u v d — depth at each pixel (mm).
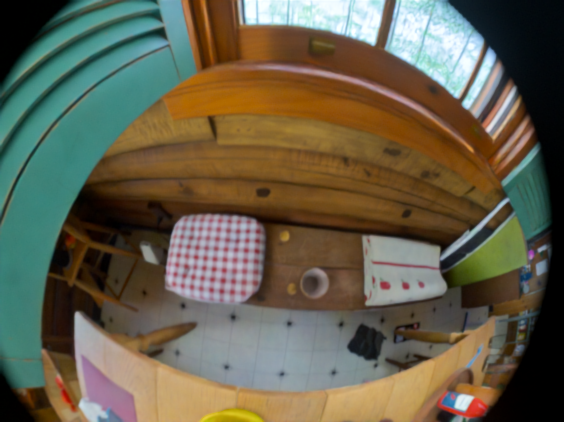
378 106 170
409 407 104
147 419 129
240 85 190
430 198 348
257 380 720
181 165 416
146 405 147
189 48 114
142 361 190
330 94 187
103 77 53
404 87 147
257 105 230
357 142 286
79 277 699
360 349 723
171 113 243
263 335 837
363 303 480
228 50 166
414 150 244
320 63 170
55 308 435
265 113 243
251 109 238
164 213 720
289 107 226
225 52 169
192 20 92
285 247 576
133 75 79
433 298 437
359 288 503
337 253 558
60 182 59
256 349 804
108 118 81
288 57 172
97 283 863
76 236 431
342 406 149
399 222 535
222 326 863
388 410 120
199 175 463
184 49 109
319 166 371
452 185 267
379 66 136
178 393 170
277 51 164
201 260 524
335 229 693
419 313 768
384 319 803
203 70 170
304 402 163
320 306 491
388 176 347
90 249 821
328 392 173
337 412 145
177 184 531
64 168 59
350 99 184
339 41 123
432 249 464
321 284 494
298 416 151
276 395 176
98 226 739
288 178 434
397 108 152
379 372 648
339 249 563
